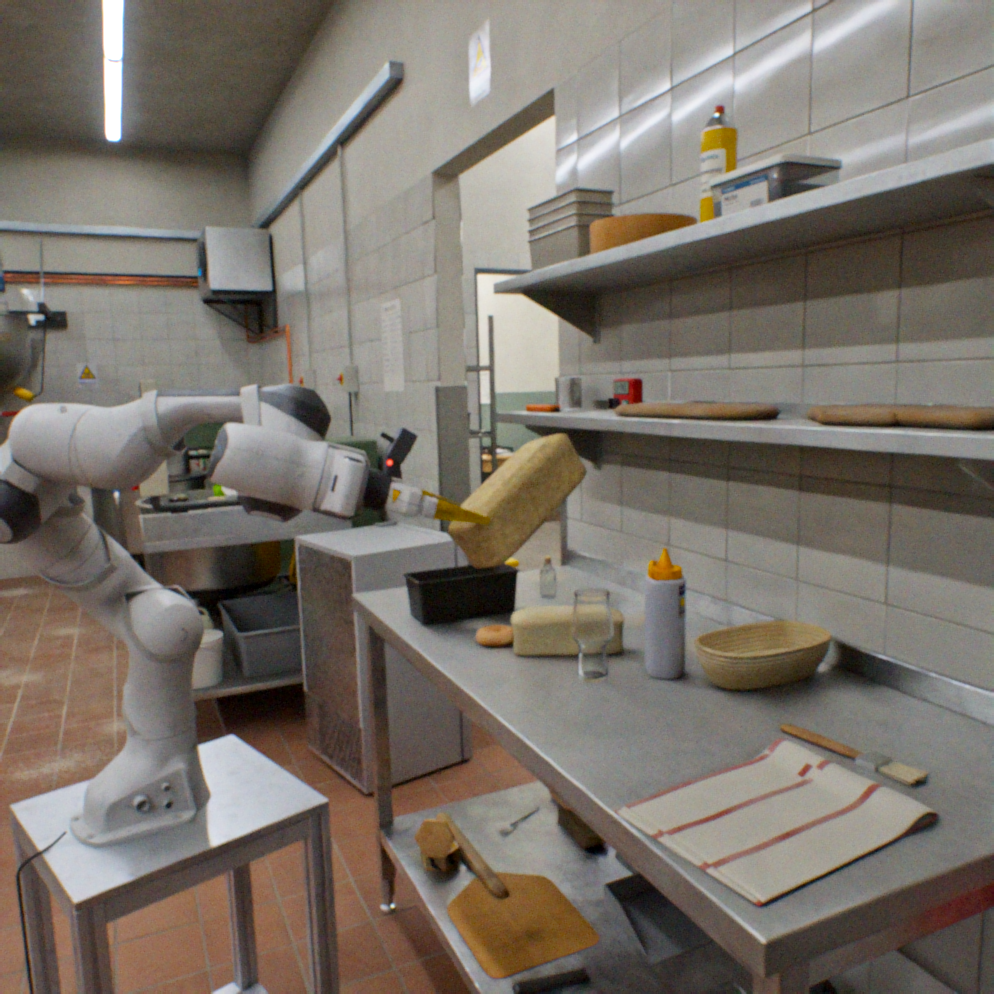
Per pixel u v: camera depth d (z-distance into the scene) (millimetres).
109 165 6366
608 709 1331
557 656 1594
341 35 4033
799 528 1568
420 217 3263
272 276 6202
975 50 1181
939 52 1231
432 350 3267
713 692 1391
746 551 1708
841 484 1468
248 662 3394
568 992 1562
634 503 2067
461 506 1095
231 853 1335
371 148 3755
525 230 5092
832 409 1279
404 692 2899
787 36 1493
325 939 1480
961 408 1113
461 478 3325
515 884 1909
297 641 3469
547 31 2256
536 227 2032
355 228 4098
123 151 6395
